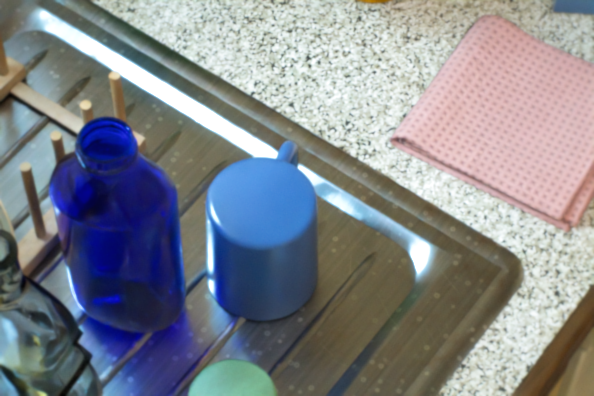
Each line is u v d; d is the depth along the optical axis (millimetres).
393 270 1125
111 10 1252
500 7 1257
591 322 1109
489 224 1142
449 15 1252
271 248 1025
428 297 1105
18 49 1234
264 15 1250
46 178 1166
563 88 1200
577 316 1100
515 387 1069
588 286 1114
